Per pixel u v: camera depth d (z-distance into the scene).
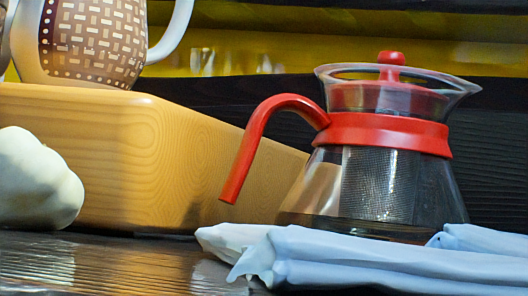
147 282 0.199
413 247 0.236
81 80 0.548
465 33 2.130
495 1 1.923
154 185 0.485
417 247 0.237
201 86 1.039
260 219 0.642
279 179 0.673
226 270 0.281
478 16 1.960
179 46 2.414
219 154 0.564
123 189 0.474
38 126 0.488
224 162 0.572
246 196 0.613
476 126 0.922
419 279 0.204
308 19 2.164
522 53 2.171
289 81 1.013
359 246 0.202
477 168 0.918
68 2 0.543
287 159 0.686
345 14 2.076
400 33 2.201
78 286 0.171
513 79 0.954
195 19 2.299
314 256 0.199
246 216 0.616
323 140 0.516
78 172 0.480
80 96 0.484
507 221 0.906
